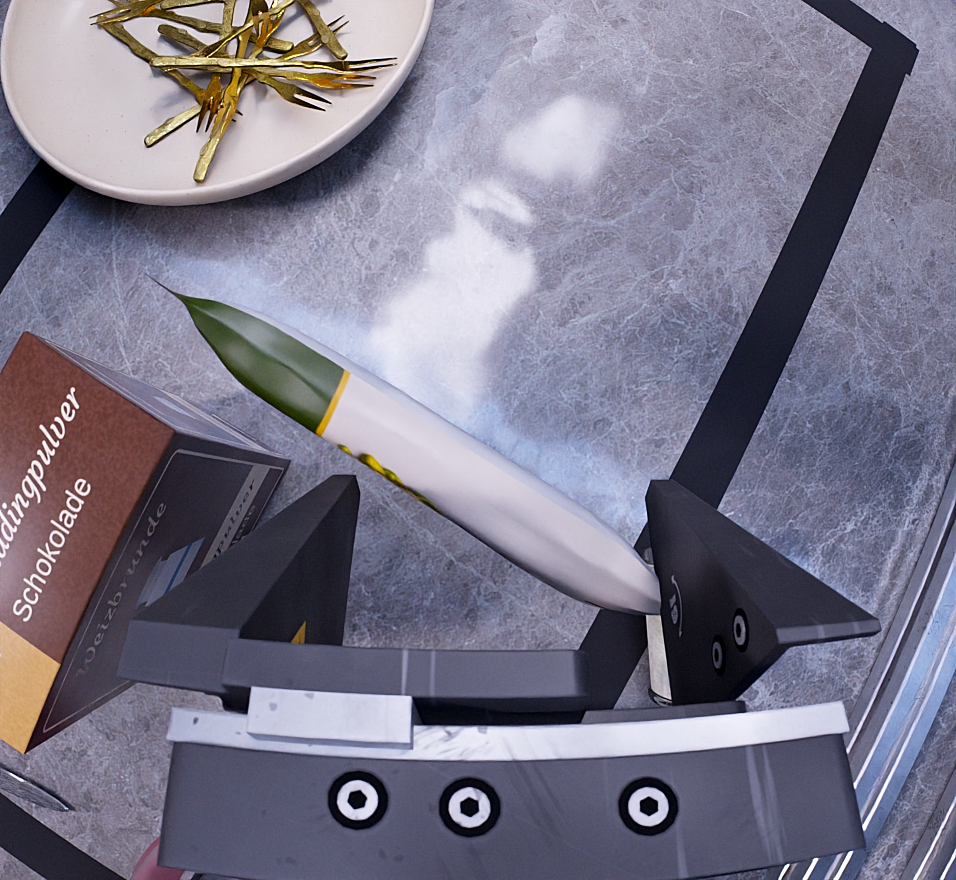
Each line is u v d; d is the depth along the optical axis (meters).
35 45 0.374
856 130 0.540
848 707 0.441
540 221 0.462
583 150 0.480
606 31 0.506
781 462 0.466
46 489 0.191
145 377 0.384
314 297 0.419
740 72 0.525
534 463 0.429
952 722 0.456
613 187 0.479
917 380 0.504
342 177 0.438
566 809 0.083
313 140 0.421
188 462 0.229
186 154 0.405
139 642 0.089
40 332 0.372
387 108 0.454
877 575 0.465
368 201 0.439
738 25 0.536
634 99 0.498
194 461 0.235
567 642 0.411
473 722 0.099
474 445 0.189
